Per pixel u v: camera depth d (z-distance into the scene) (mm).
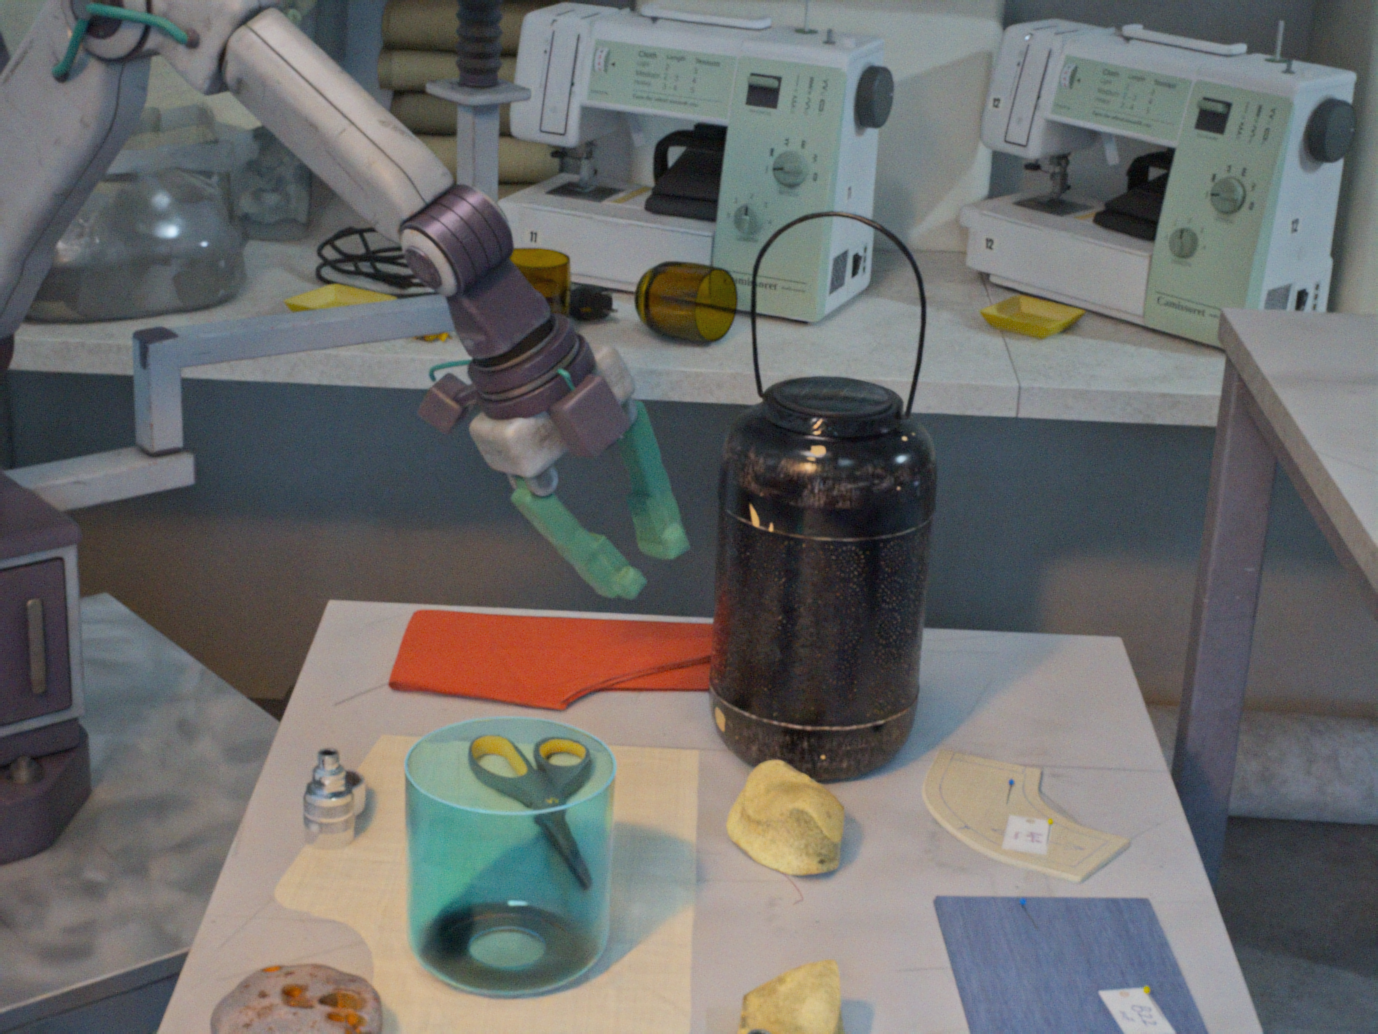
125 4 1332
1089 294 2627
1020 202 2744
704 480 3214
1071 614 3278
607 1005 1332
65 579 1624
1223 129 2492
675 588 3272
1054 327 2539
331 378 2411
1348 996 2756
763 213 2531
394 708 1666
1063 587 3264
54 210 1437
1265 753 3085
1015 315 2614
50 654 1631
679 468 3209
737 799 1536
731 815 1529
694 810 1546
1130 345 2547
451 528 3244
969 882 1479
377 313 1797
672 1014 1327
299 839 1491
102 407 3188
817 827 1464
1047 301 2616
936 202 2846
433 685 1684
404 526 3244
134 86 1399
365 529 3246
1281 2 2955
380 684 1700
